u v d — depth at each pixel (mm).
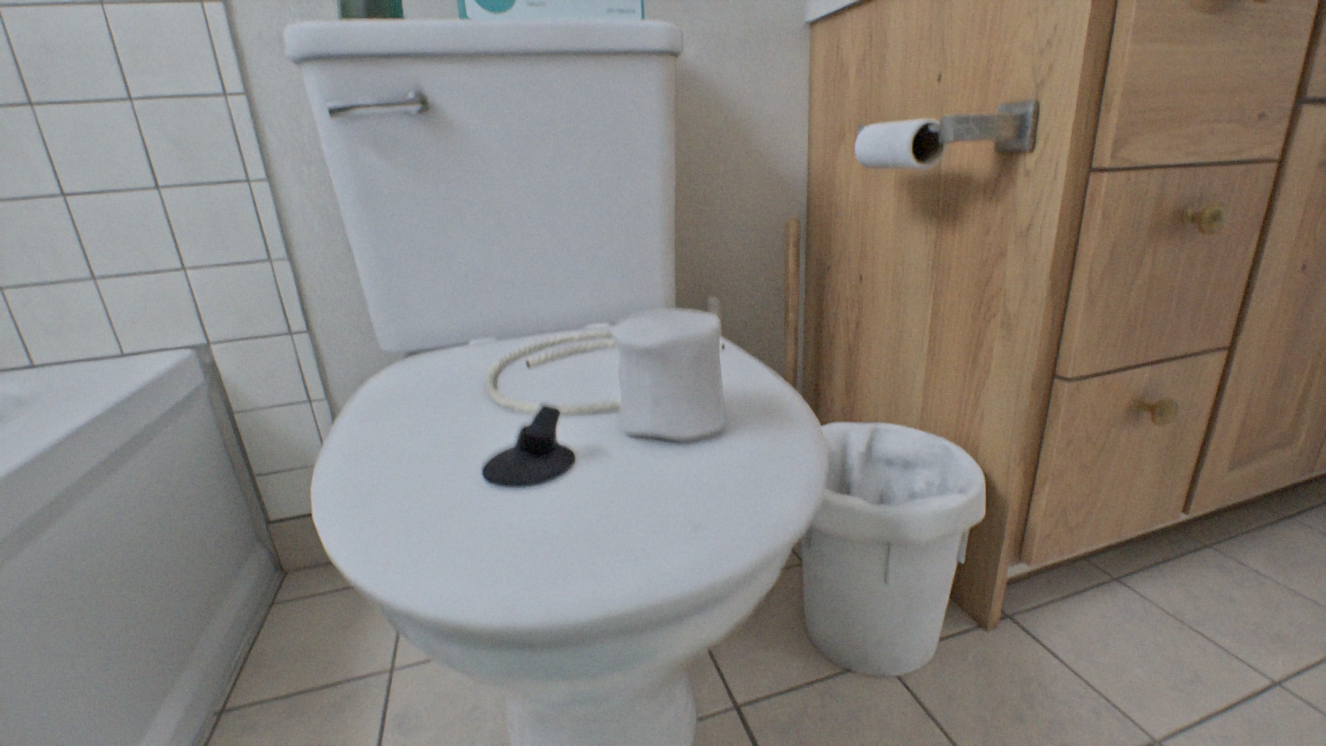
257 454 887
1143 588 816
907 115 760
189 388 767
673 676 530
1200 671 680
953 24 664
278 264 816
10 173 695
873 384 926
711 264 1021
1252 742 593
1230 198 617
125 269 763
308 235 824
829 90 917
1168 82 542
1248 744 591
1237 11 541
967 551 776
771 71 946
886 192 825
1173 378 683
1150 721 626
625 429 387
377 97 628
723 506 312
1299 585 798
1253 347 714
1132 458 707
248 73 745
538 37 646
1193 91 555
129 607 608
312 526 947
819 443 386
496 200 702
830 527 639
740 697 692
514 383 499
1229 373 718
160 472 701
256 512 922
